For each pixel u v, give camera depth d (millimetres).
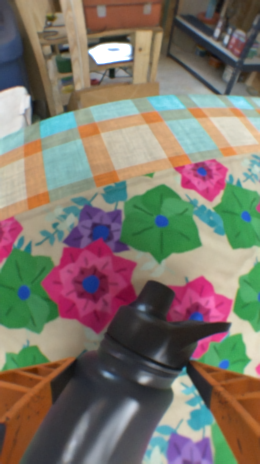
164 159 232
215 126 263
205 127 260
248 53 1232
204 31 1405
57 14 806
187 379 149
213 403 64
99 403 84
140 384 94
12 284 174
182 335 105
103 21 694
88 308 171
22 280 176
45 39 672
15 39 420
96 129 247
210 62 1803
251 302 177
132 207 207
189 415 134
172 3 1960
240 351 158
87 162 226
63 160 227
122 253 190
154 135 246
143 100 275
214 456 123
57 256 186
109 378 94
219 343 162
